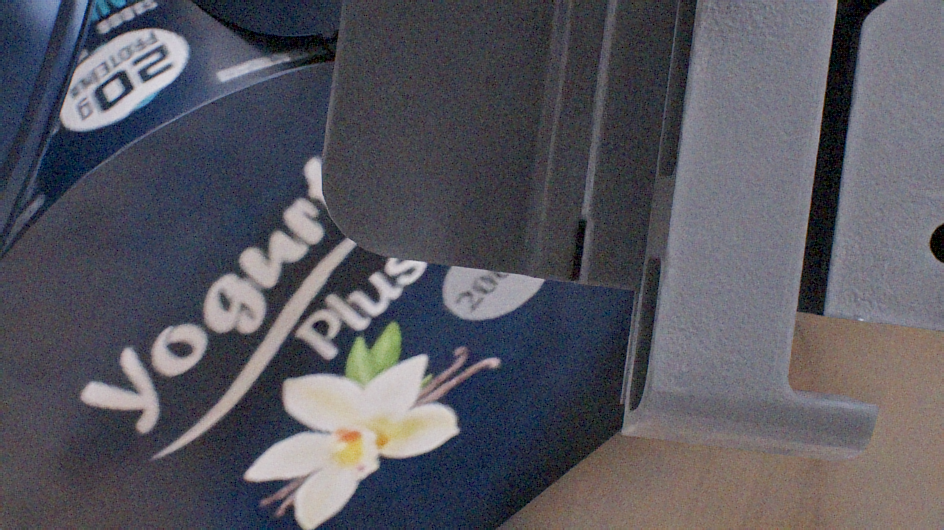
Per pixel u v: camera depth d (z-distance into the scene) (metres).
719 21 0.158
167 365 0.278
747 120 0.159
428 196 0.177
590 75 0.170
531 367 0.310
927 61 0.166
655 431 0.163
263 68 0.264
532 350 0.307
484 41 0.177
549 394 0.316
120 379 0.277
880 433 0.322
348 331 0.289
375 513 0.317
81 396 0.276
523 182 0.178
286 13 0.262
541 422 0.319
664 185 0.163
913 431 0.306
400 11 0.177
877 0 0.170
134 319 0.271
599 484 0.346
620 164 0.170
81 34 0.258
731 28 0.159
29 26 0.260
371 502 0.315
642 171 0.170
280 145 0.262
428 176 0.177
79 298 0.264
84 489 0.287
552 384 0.314
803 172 0.159
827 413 0.160
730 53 0.159
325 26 0.256
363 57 0.177
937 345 0.305
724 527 0.343
